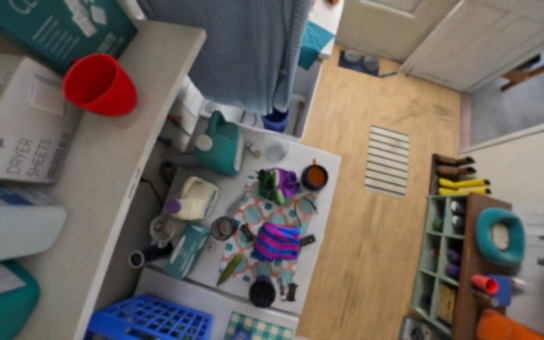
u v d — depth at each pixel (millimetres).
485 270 1097
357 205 1641
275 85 563
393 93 1864
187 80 711
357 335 1431
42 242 227
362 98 1848
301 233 654
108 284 587
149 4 384
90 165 270
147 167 648
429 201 1588
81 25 236
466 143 1753
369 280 1517
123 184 264
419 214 1622
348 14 1637
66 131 266
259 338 586
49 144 246
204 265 634
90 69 246
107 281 579
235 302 610
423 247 1507
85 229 251
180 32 319
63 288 235
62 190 262
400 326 1439
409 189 1667
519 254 1008
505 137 1326
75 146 276
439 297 1257
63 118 258
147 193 687
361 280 1518
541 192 1044
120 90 234
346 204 1643
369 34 1760
